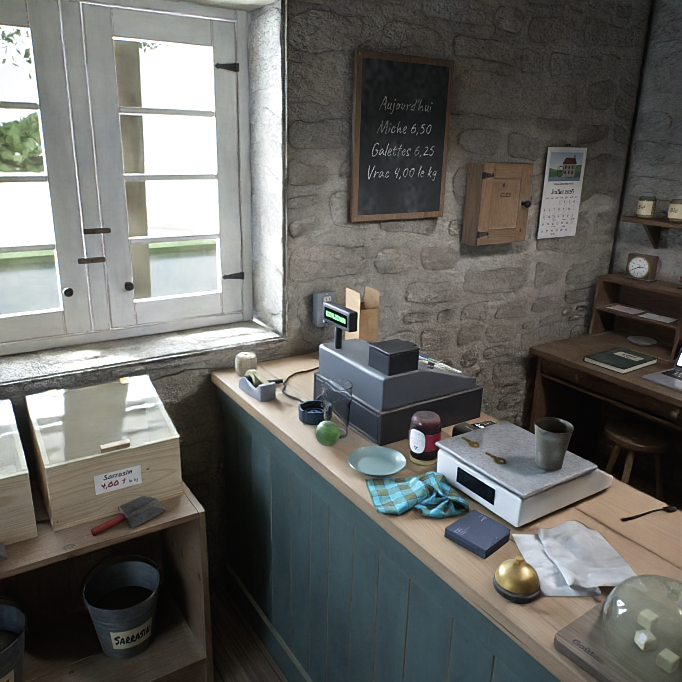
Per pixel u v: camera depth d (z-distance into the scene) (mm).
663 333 3146
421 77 2339
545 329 3199
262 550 2125
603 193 3161
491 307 2939
